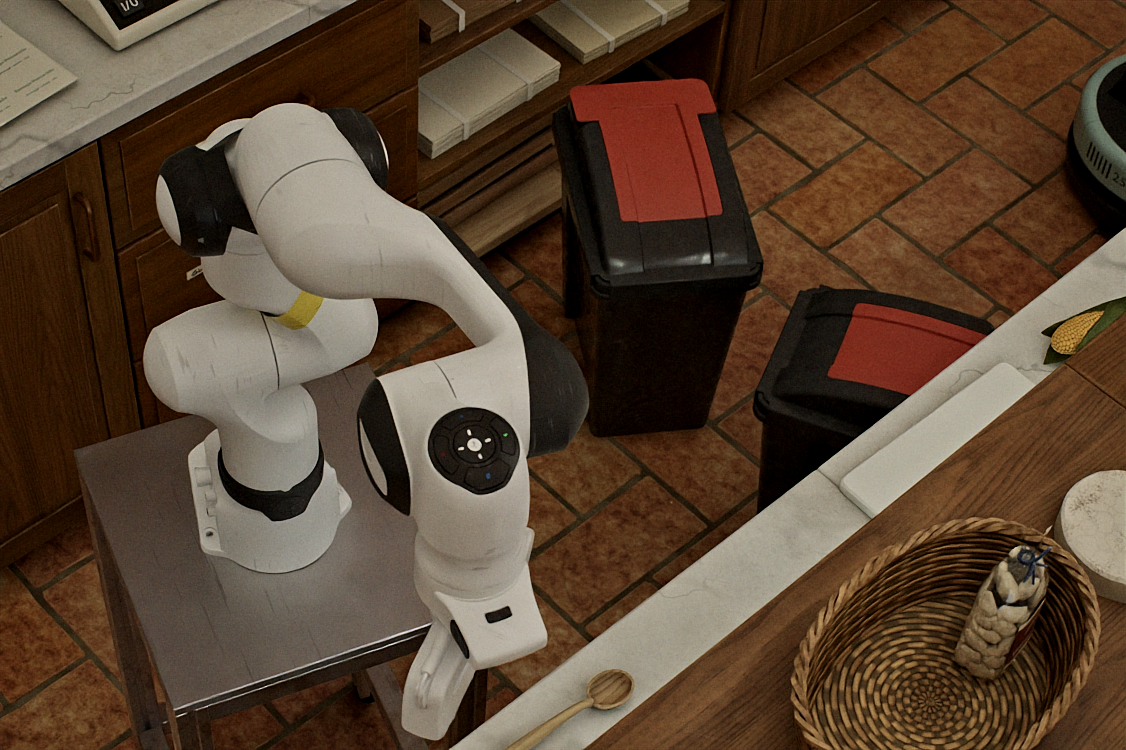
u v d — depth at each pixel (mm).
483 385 1603
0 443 2991
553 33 3636
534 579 3356
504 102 3492
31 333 2891
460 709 2559
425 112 3450
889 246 3891
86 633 3243
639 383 3433
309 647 2350
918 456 2398
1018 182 4025
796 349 3111
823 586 1793
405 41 3096
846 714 1702
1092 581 1793
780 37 3910
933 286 3829
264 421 2227
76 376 3024
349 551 2440
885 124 4113
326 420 2567
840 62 4230
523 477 1535
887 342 3063
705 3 3737
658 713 1701
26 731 3121
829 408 3019
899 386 2995
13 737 3113
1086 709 1721
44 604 3276
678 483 3499
